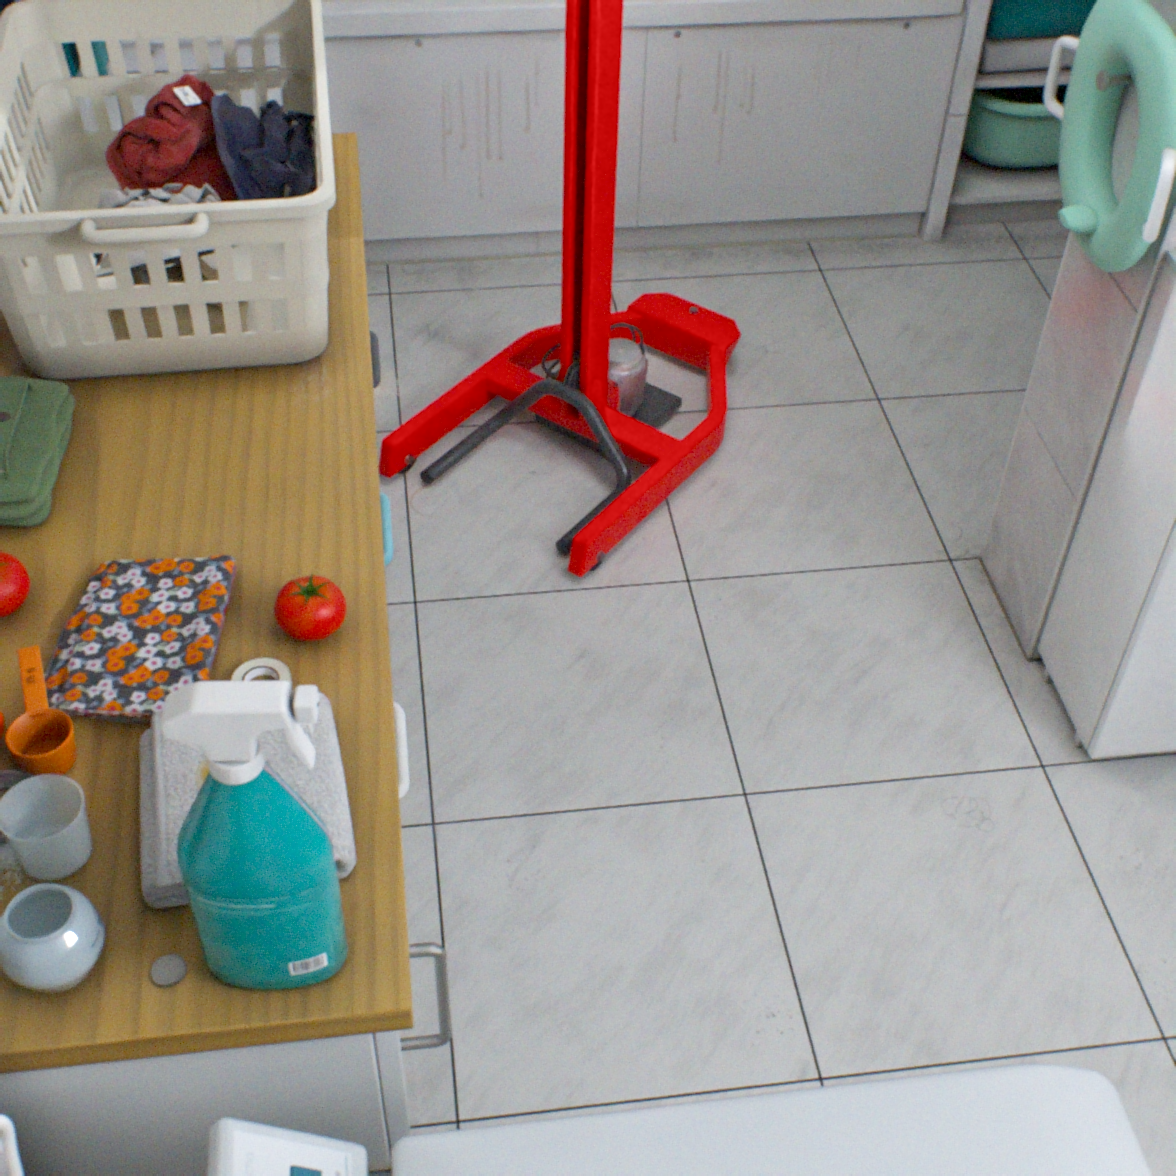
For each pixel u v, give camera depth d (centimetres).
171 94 168.3
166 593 130.5
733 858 219.6
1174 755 235.5
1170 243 195.9
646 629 252.0
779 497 276.7
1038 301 324.4
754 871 218.1
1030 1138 101.1
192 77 169.9
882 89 314.0
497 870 217.1
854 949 209.3
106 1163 114.4
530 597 256.7
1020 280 330.1
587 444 283.1
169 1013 104.0
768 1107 102.3
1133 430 208.9
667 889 215.5
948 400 298.8
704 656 248.0
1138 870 219.9
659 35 299.5
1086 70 201.0
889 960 208.2
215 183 169.3
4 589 127.3
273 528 139.2
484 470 280.0
